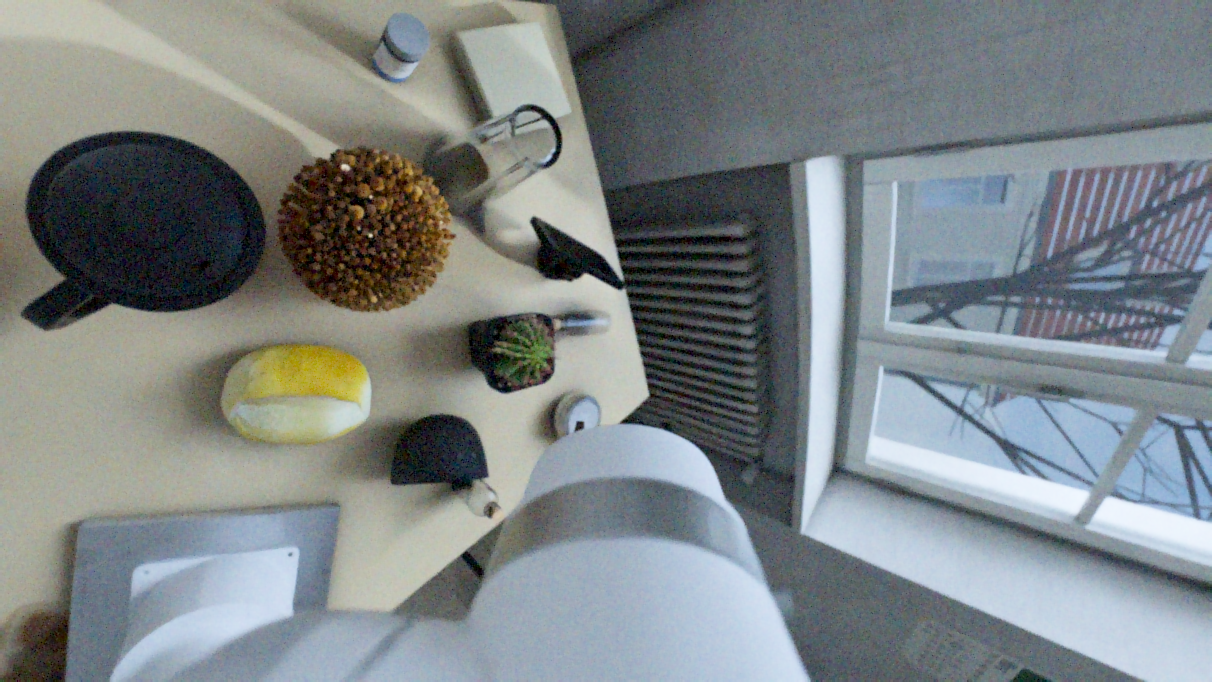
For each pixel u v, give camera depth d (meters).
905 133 0.510
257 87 0.278
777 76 0.595
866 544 0.985
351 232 0.258
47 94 0.194
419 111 0.381
